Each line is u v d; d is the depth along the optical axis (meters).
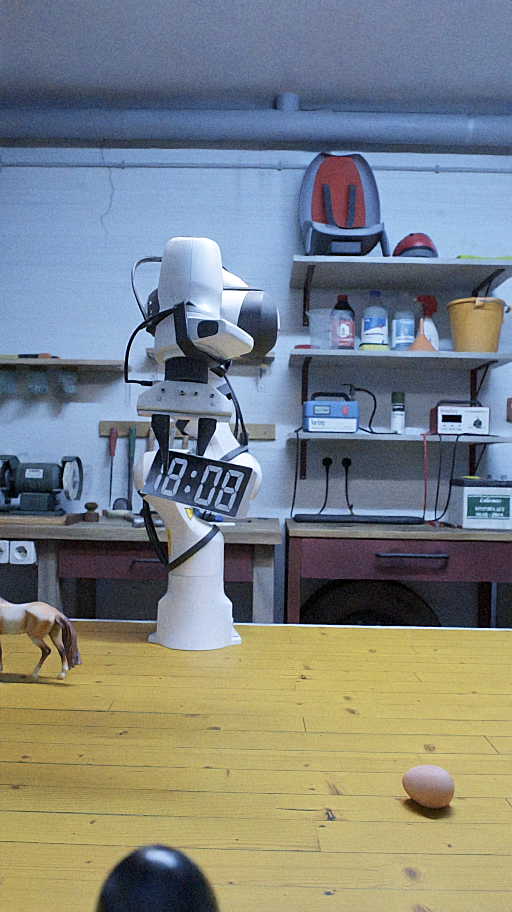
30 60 2.509
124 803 0.756
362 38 2.343
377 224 2.677
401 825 0.720
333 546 2.323
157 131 2.725
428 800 0.744
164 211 2.839
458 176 2.817
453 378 2.810
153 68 2.553
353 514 2.686
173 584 1.417
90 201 2.845
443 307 2.814
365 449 2.814
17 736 0.932
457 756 0.898
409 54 2.428
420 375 2.813
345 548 2.322
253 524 2.461
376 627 1.631
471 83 2.600
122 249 2.841
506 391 2.806
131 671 1.238
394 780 0.826
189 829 0.705
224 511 0.838
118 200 2.843
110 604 2.828
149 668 1.259
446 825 0.722
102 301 2.840
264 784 0.809
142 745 0.914
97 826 0.706
